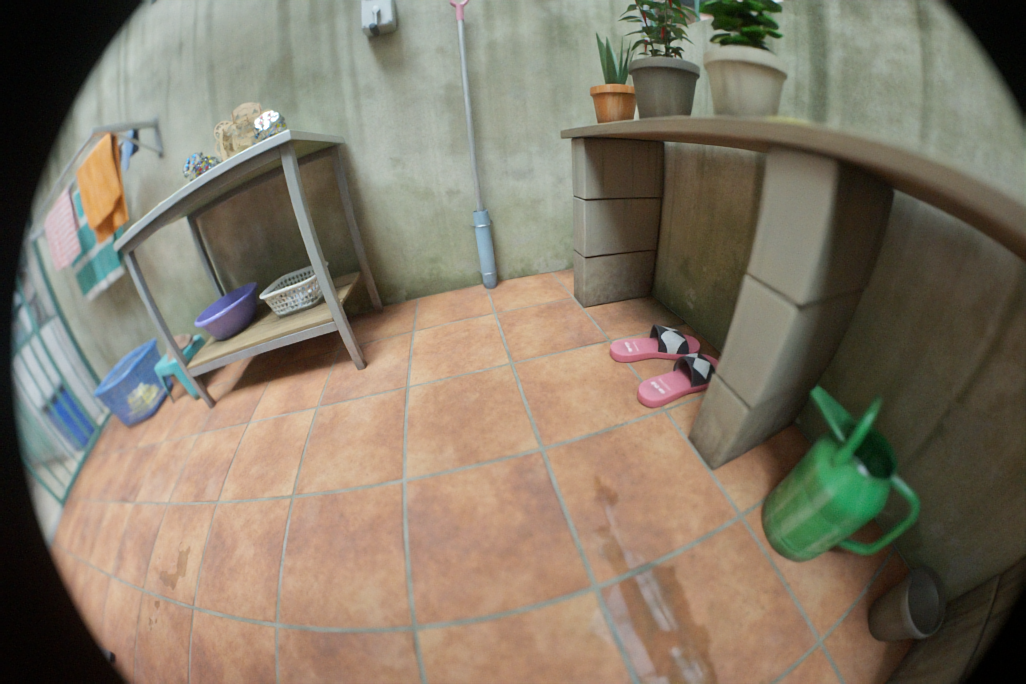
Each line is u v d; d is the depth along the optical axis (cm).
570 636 33.0
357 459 60.1
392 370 85.6
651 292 114.4
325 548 42.3
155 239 57.7
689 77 43.2
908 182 13.0
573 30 75.1
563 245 130.1
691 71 41.9
